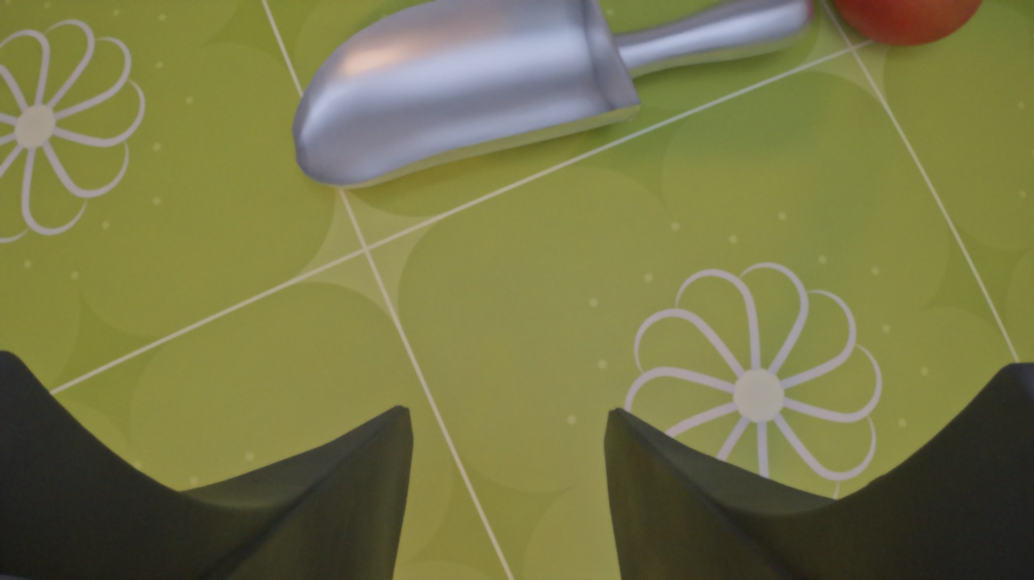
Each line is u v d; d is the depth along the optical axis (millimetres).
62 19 265
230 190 254
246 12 267
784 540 58
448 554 234
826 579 50
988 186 263
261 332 245
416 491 237
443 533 235
